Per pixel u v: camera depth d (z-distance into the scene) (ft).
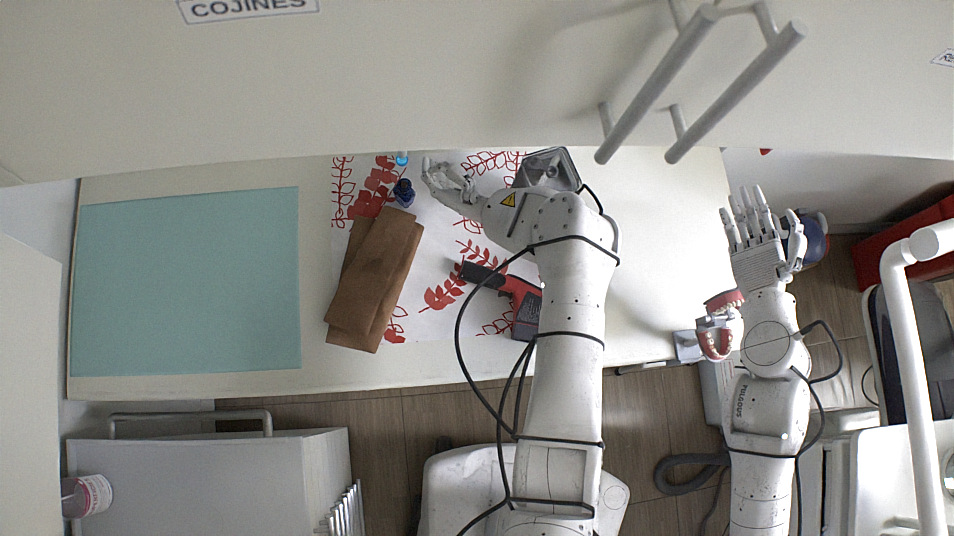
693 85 1.211
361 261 3.059
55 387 1.408
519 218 2.476
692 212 3.519
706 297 3.381
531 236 2.401
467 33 0.974
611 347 3.212
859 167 4.657
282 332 2.968
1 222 2.233
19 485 1.159
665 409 6.049
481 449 4.608
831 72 1.155
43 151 1.104
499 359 3.104
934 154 1.692
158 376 2.800
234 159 1.335
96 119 1.034
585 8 0.928
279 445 2.845
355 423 5.558
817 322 1.889
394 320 3.073
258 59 0.961
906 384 2.830
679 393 6.119
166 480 2.692
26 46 0.762
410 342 3.058
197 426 4.910
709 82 1.200
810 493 3.571
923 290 4.935
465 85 1.147
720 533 5.761
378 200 3.235
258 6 0.819
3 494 1.094
